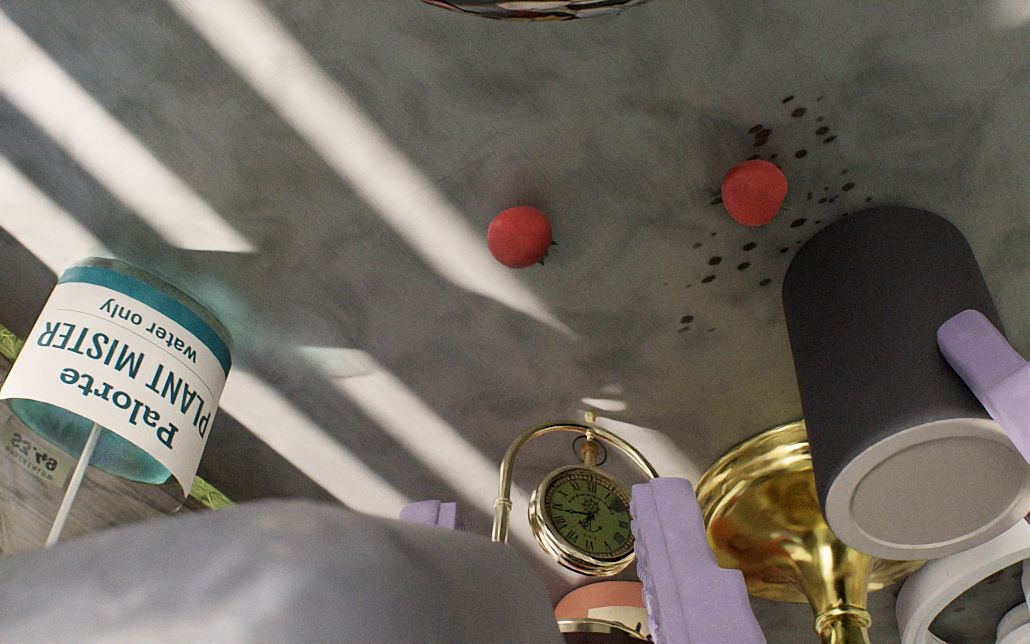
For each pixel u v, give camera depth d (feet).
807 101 1.161
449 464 1.642
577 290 1.379
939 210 1.253
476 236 1.325
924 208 1.253
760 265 1.332
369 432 1.600
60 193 1.305
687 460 1.607
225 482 1.712
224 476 1.700
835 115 1.171
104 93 1.197
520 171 1.253
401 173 1.263
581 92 1.173
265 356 1.496
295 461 1.660
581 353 1.458
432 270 1.368
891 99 1.150
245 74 1.174
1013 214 1.249
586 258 1.341
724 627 0.482
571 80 1.162
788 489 1.518
